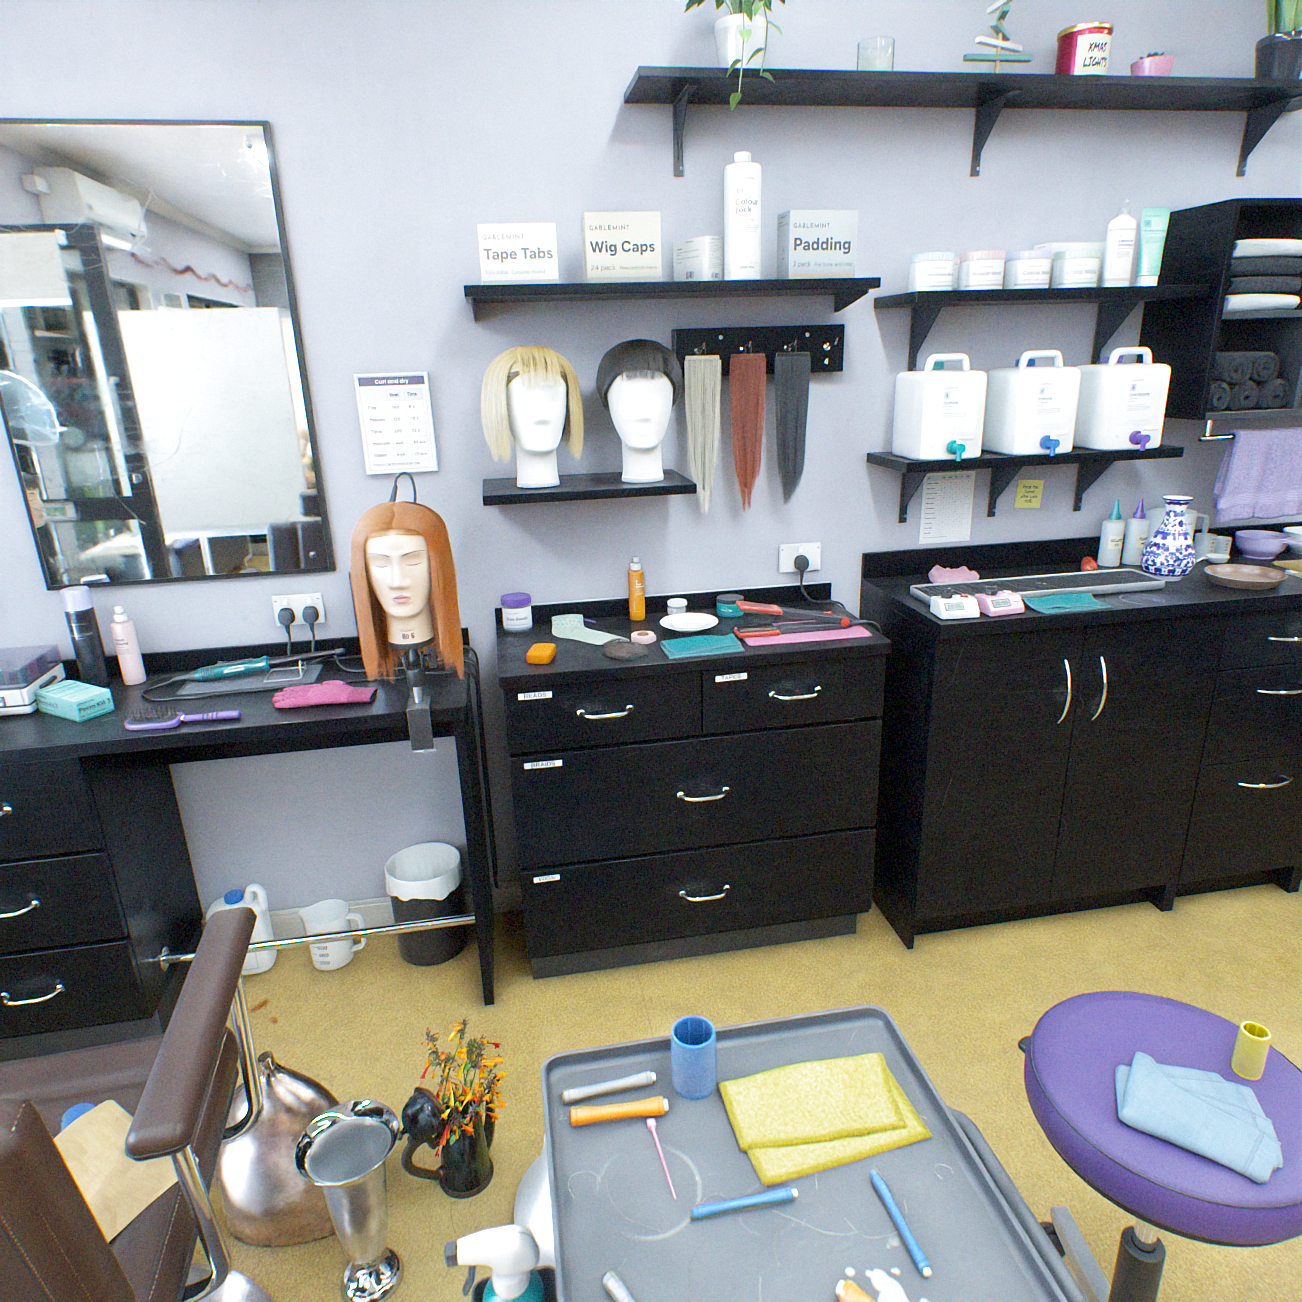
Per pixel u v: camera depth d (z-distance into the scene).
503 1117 1.816
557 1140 0.805
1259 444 2.216
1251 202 1.987
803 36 1.951
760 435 2.113
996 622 1.980
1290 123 2.204
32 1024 1.916
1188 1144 0.987
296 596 2.122
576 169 1.953
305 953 2.341
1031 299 1.987
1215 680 2.167
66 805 1.781
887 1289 0.668
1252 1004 2.055
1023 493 2.387
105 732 1.777
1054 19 2.031
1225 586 2.183
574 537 2.208
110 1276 0.868
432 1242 1.563
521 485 1.943
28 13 1.702
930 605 2.042
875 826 2.421
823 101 1.963
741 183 1.825
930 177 2.091
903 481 2.308
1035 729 2.113
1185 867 2.335
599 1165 0.779
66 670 2.076
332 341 1.973
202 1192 1.000
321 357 1.979
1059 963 2.211
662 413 1.902
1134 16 2.060
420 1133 1.535
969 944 2.292
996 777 2.137
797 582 2.352
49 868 1.815
